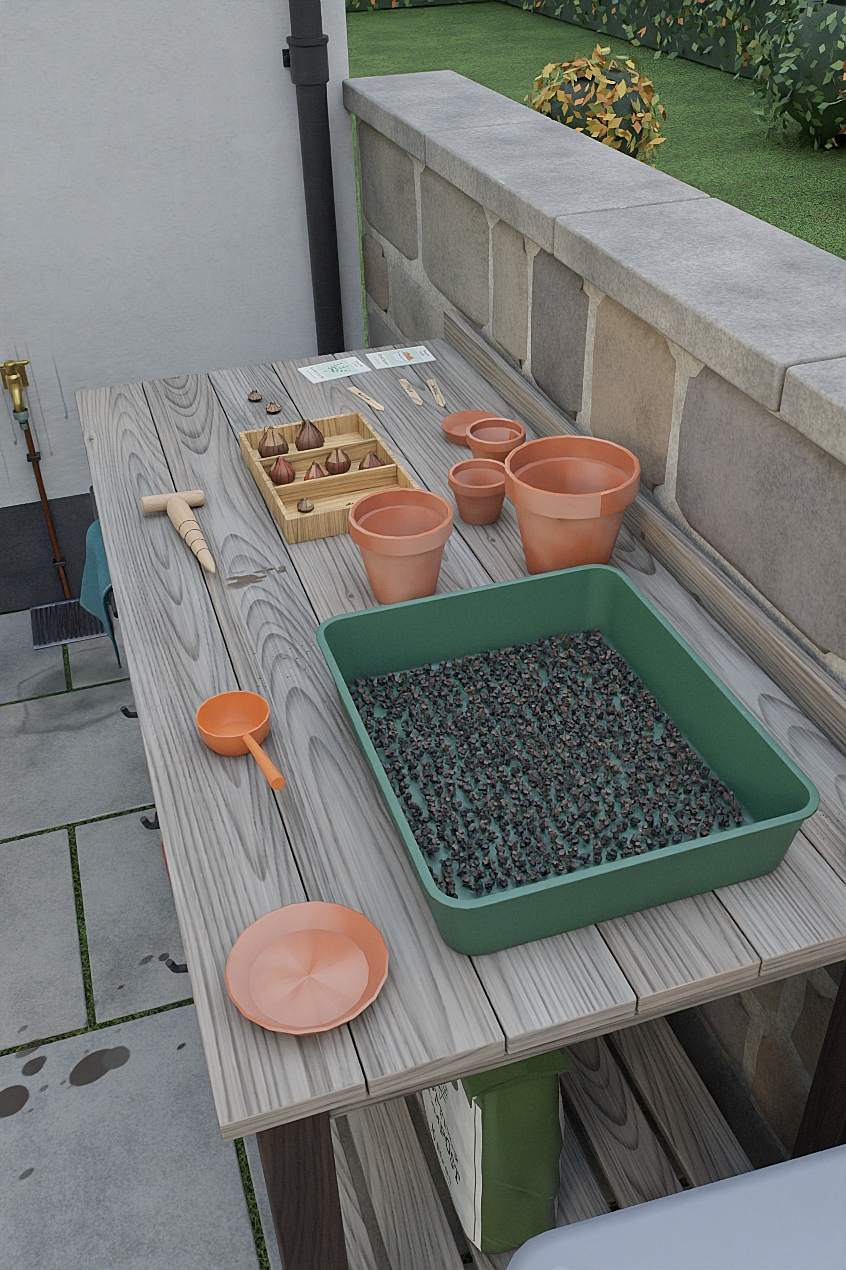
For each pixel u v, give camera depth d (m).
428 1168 1.512
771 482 1.276
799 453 1.217
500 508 1.625
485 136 2.058
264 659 1.376
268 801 1.176
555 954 1.008
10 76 2.364
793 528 1.255
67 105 2.425
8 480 2.828
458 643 1.346
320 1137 0.969
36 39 2.343
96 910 2.176
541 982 0.984
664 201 1.691
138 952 2.092
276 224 2.694
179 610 1.467
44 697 2.723
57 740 2.586
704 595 1.429
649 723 1.238
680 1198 0.814
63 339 2.685
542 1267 0.766
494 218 1.933
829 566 1.210
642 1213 0.802
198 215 2.628
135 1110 1.834
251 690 1.328
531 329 1.844
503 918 0.973
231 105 2.524
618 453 1.482
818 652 1.274
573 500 1.377
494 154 1.945
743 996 1.626
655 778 1.183
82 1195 1.722
